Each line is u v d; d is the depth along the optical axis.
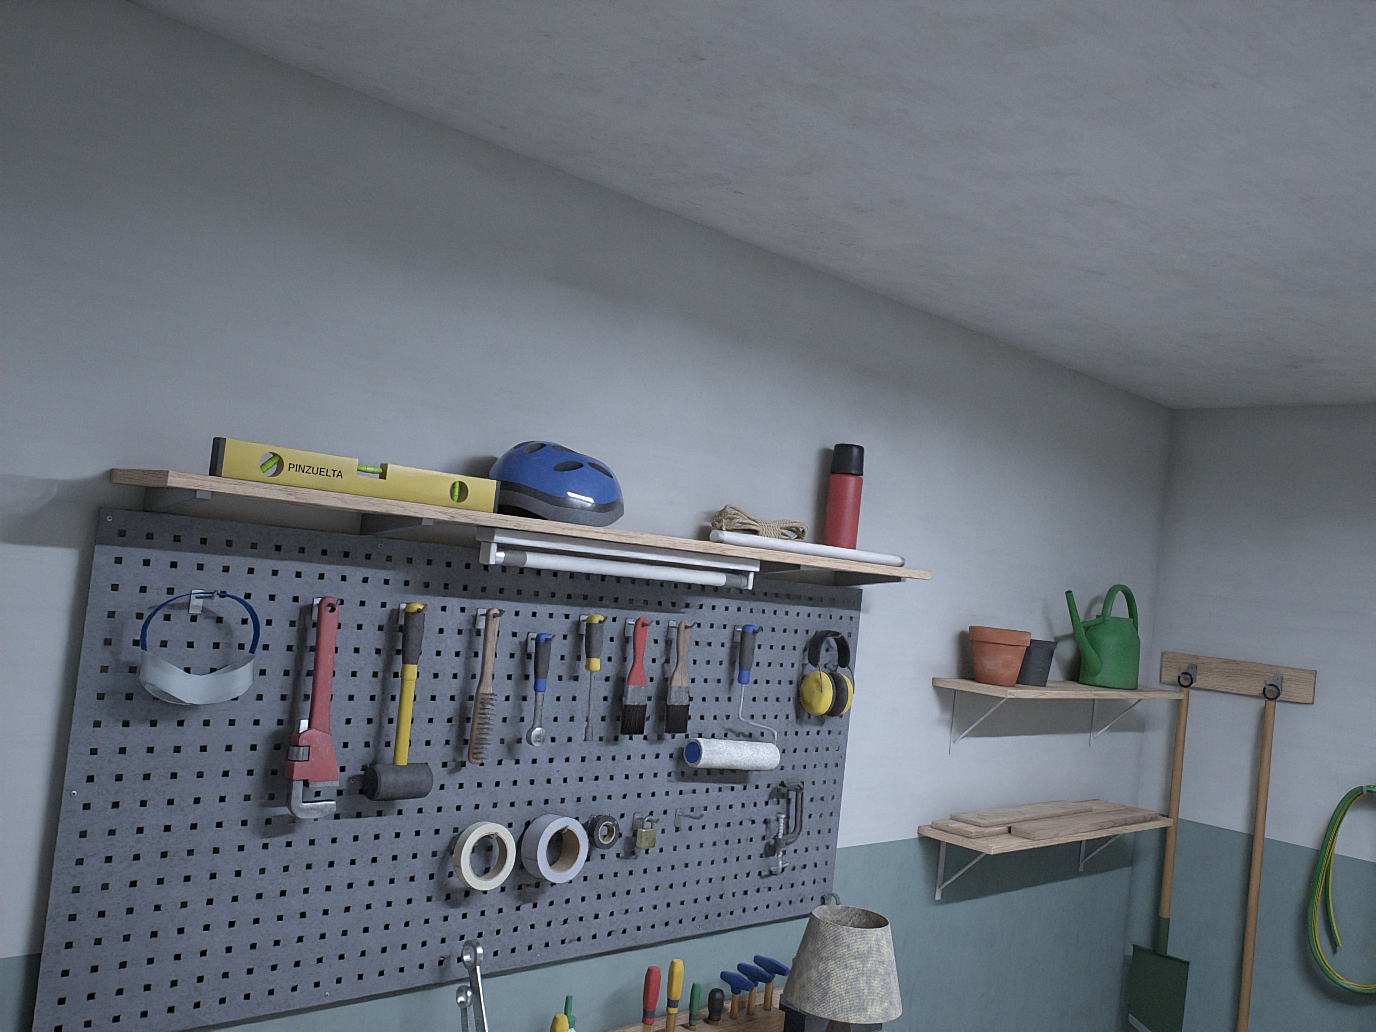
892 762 2.948
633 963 2.379
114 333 1.658
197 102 1.723
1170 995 3.666
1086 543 3.576
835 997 2.193
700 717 2.481
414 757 1.990
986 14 1.429
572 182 2.196
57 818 1.633
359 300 1.912
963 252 2.420
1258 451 3.725
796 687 2.654
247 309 1.786
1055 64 1.540
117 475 1.638
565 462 1.987
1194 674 3.768
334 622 1.831
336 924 1.904
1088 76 1.565
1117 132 1.736
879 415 2.856
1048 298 2.707
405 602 1.967
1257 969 3.561
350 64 1.790
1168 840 3.711
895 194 2.112
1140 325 2.864
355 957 1.930
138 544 1.671
